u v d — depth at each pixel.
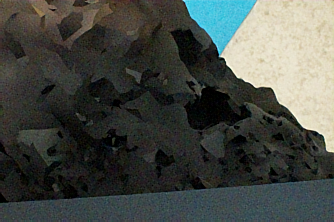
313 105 0.376
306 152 0.117
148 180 0.110
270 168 0.110
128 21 0.111
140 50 0.113
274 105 0.128
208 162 0.111
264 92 0.132
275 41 0.374
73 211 0.067
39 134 0.112
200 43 0.125
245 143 0.111
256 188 0.070
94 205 0.068
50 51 0.109
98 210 0.067
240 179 0.109
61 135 0.113
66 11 0.108
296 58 0.372
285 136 0.114
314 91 0.374
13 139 0.112
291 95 0.379
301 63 0.372
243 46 0.381
